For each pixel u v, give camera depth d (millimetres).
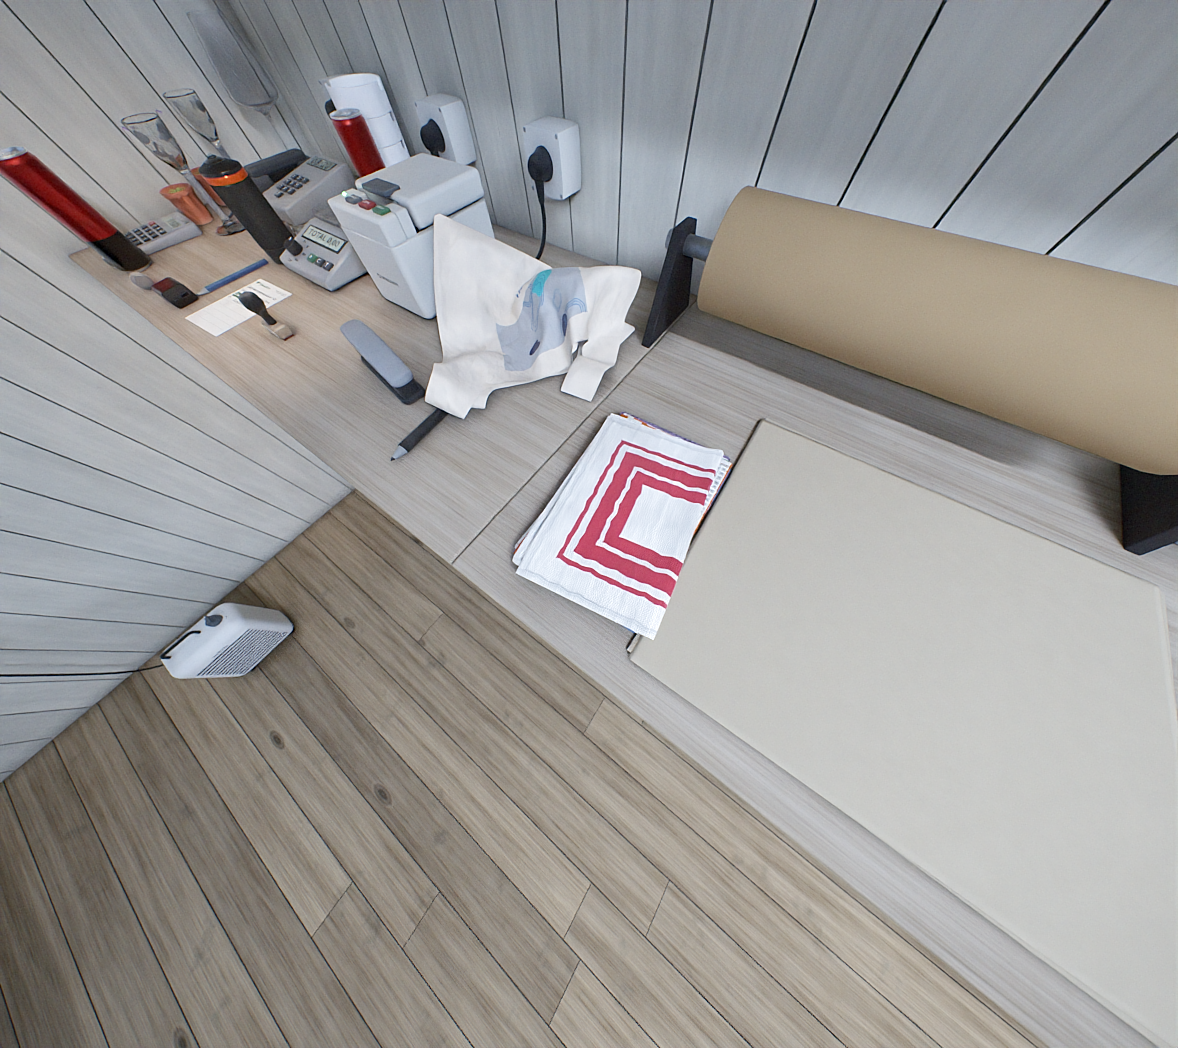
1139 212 277
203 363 484
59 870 882
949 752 248
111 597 965
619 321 469
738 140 383
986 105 281
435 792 944
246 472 1082
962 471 371
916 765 244
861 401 424
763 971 777
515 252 484
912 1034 730
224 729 1027
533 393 442
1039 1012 193
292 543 1323
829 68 312
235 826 917
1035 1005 194
